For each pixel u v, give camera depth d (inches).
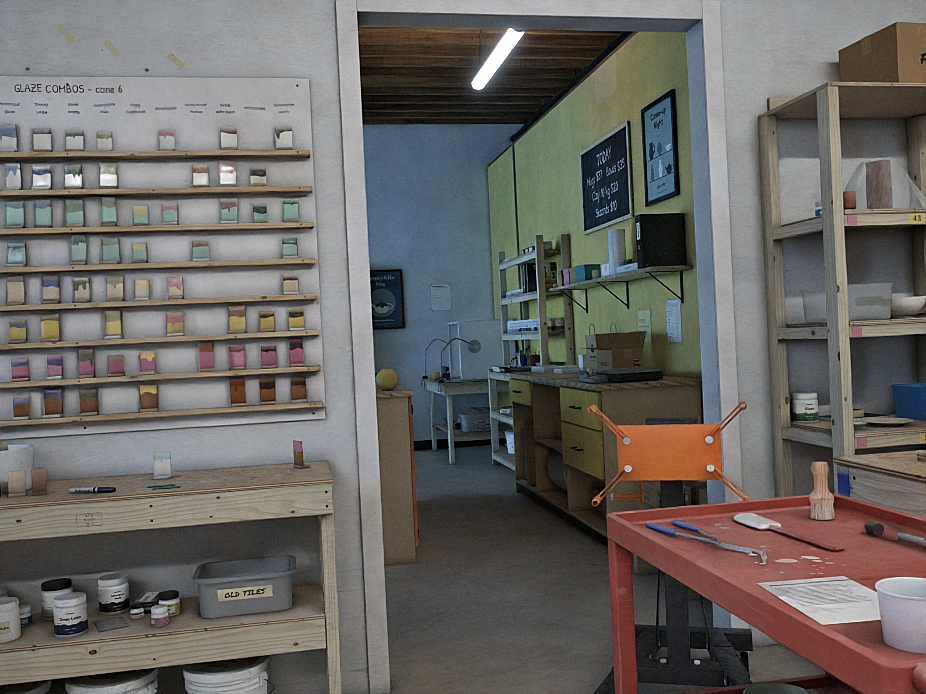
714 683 106.28
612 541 62.53
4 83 109.59
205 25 114.65
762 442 129.43
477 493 265.04
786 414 127.32
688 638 107.26
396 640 139.10
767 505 65.43
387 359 372.18
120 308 112.11
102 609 106.47
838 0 131.95
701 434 103.70
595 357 234.34
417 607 155.63
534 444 241.07
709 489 132.50
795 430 123.63
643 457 105.52
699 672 106.72
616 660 62.76
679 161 195.77
